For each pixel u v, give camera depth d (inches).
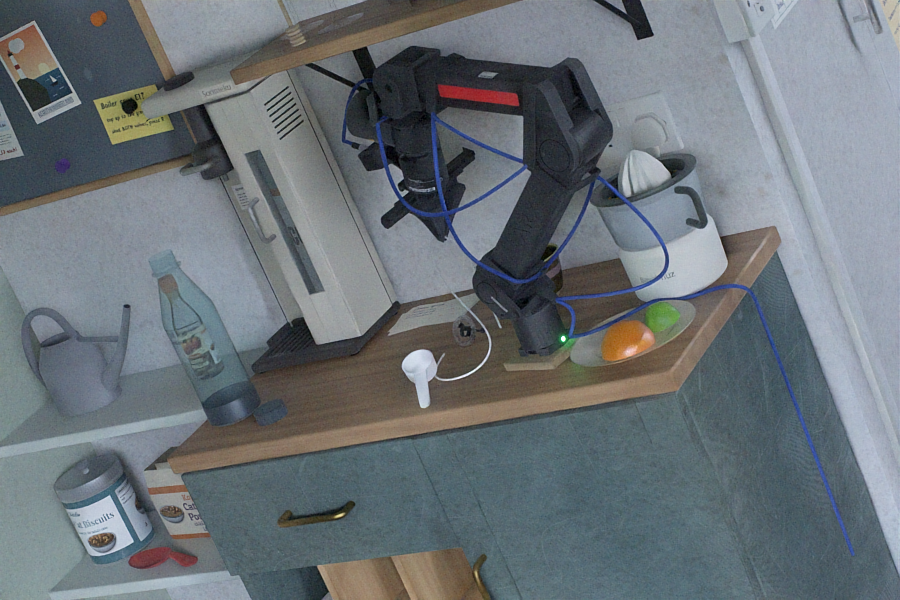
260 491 113.95
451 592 116.51
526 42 112.62
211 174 119.50
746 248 109.49
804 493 108.75
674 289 105.89
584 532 105.33
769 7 109.30
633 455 101.70
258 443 112.20
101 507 134.98
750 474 103.86
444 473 107.28
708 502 100.80
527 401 102.83
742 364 105.22
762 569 103.20
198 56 122.73
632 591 105.78
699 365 101.27
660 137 110.26
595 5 109.74
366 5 114.09
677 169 107.72
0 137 132.10
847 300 113.92
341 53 108.60
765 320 105.13
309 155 118.25
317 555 114.35
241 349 132.15
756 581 102.61
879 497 116.43
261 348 130.95
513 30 112.63
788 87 115.34
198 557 131.54
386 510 110.53
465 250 100.73
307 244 117.79
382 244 123.33
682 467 100.50
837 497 112.15
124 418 128.99
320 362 120.45
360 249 120.77
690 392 100.00
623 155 112.87
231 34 120.93
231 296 130.42
